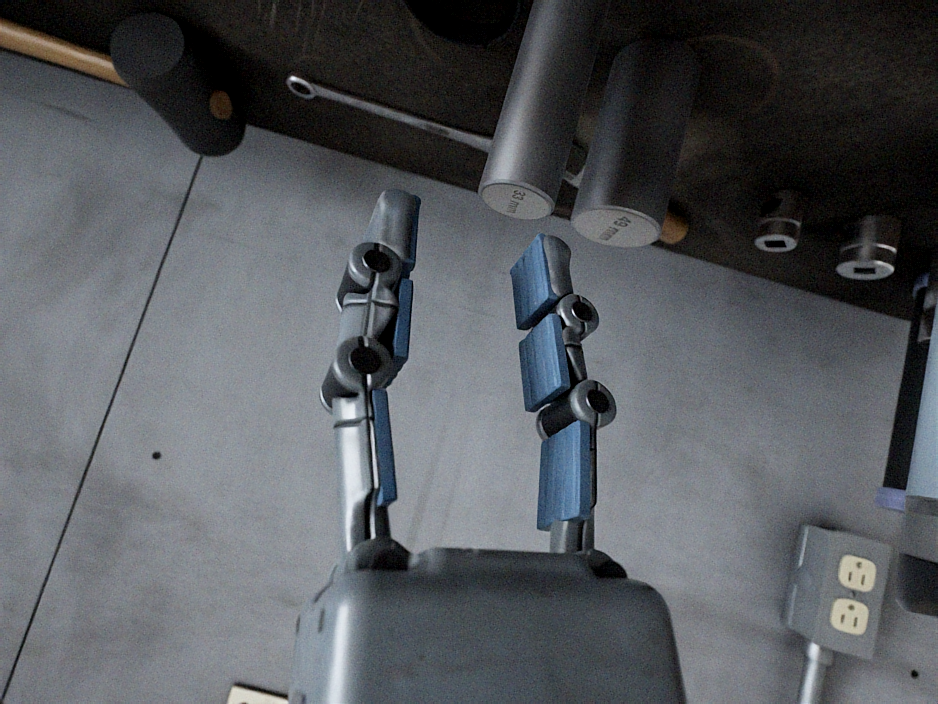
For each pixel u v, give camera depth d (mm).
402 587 93
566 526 135
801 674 481
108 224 496
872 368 537
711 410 520
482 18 288
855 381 534
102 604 461
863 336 540
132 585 464
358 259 139
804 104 285
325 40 343
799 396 528
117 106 509
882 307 506
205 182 507
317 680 86
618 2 255
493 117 375
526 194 203
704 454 514
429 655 88
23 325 481
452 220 521
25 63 507
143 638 460
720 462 515
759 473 516
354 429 123
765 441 520
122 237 496
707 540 505
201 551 471
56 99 505
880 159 310
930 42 231
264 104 448
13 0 397
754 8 238
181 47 354
